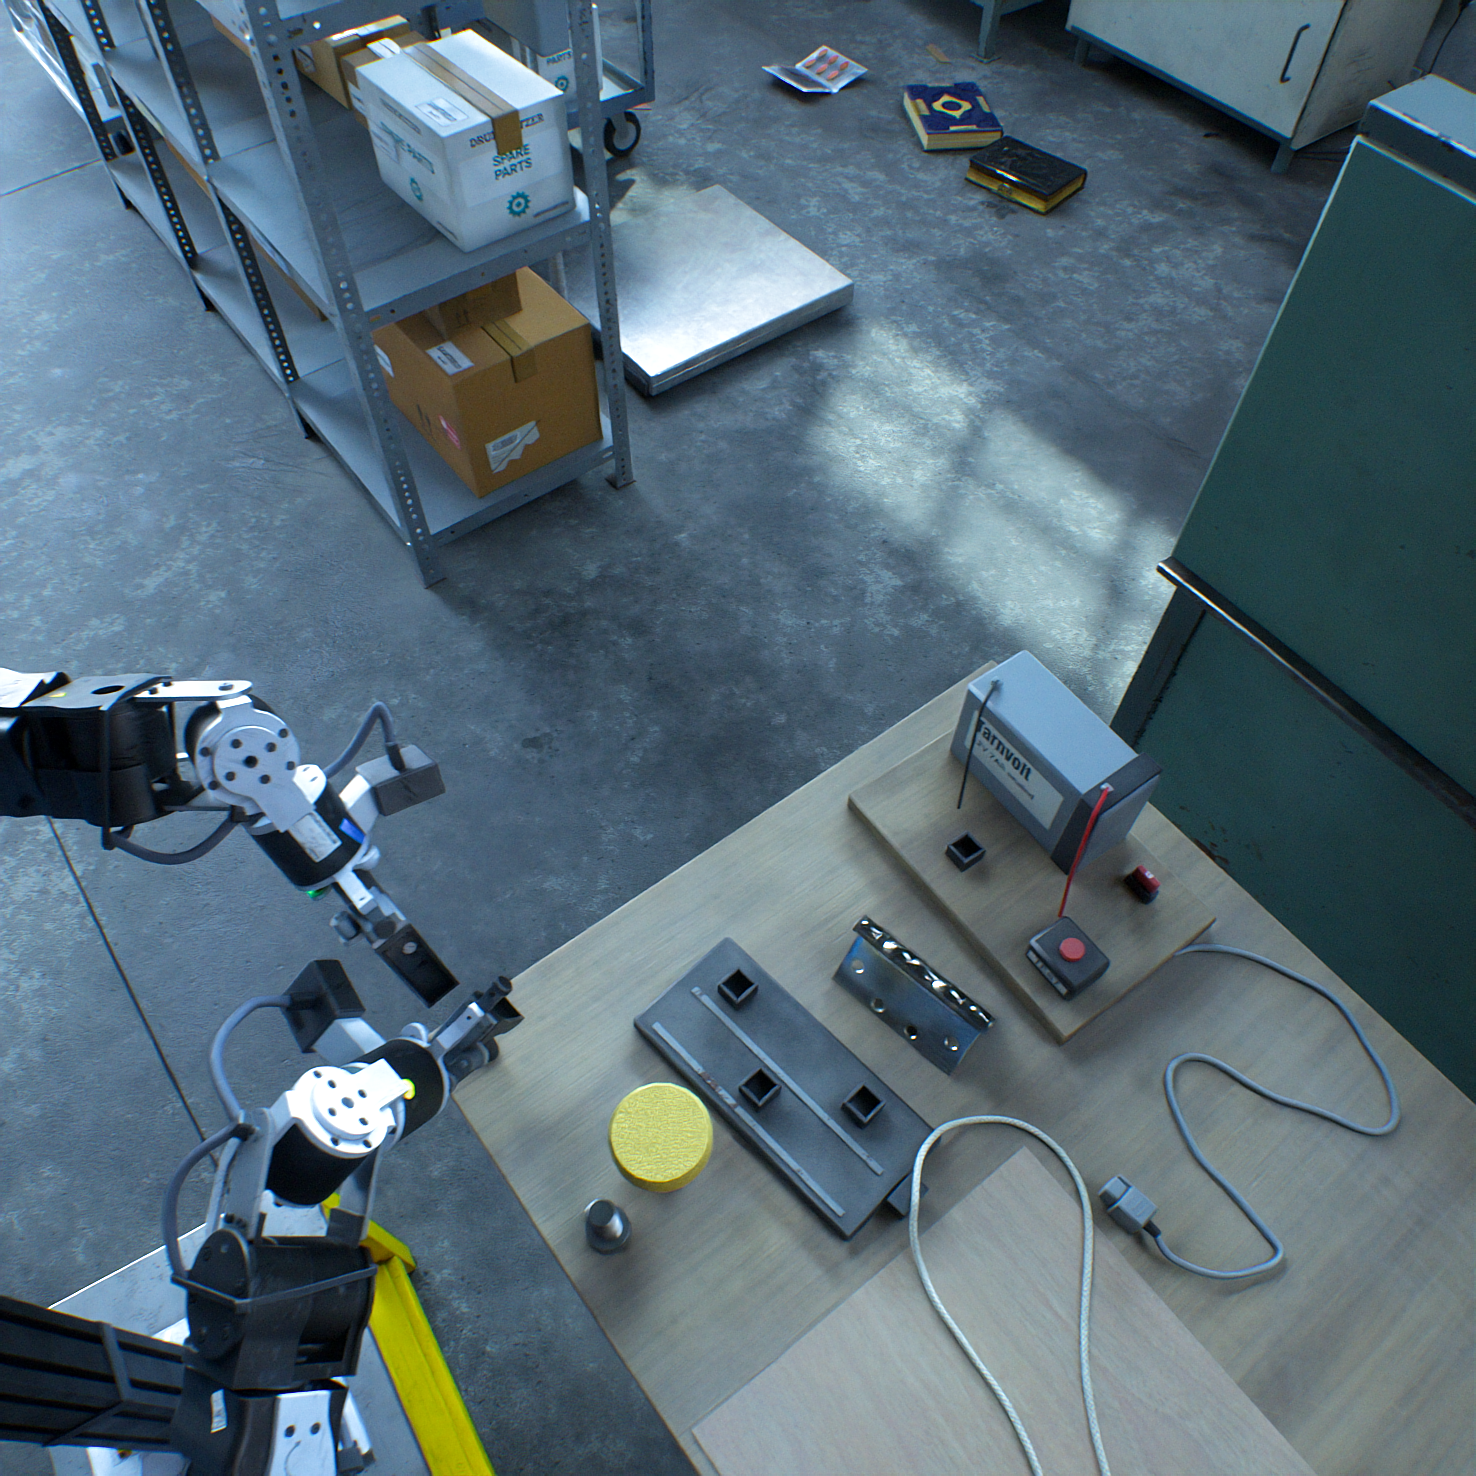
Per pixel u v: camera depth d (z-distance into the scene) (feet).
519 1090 2.695
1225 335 8.966
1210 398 8.526
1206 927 2.890
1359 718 3.449
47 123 10.754
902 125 10.708
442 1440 4.304
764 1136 2.600
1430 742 3.315
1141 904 2.919
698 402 8.403
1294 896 4.202
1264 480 3.331
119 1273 3.654
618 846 6.334
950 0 12.299
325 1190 1.986
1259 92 9.940
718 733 6.762
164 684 2.158
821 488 7.914
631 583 7.407
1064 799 2.803
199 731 2.072
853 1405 2.327
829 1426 2.305
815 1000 2.830
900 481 7.963
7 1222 5.161
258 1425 1.775
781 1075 2.680
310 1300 1.873
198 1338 1.844
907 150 10.448
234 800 2.099
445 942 6.001
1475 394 2.678
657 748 6.698
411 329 6.788
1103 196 10.073
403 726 6.765
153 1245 5.128
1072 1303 2.440
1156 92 11.207
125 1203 5.228
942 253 9.516
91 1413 2.503
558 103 5.736
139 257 9.437
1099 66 11.490
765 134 10.574
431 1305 5.018
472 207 5.834
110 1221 5.181
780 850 3.063
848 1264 2.487
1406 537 3.038
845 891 2.998
